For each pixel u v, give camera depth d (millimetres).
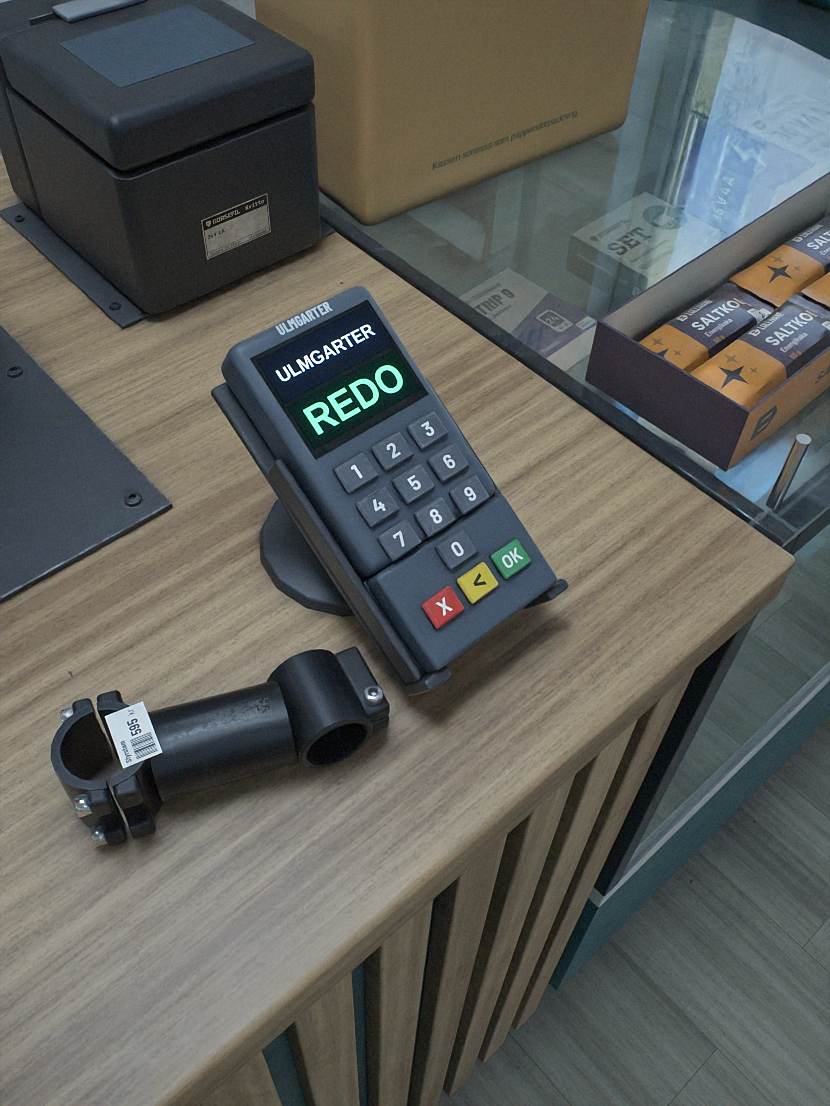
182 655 471
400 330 633
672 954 1295
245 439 444
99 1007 371
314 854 411
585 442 573
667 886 1353
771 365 562
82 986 375
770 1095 1192
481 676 469
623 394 588
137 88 549
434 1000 676
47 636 476
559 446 570
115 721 400
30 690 457
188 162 572
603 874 911
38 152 626
